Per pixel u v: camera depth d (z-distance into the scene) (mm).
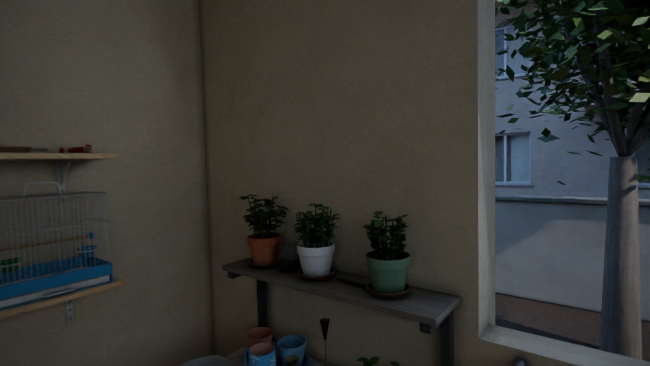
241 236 1699
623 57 2487
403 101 1157
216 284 1845
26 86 1270
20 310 1071
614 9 1989
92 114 1434
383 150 1211
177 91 1716
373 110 1226
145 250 1606
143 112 1592
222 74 1717
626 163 2798
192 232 1788
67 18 1364
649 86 2630
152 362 1637
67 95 1367
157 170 1645
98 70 1449
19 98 1255
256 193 1616
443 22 1064
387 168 1206
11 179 1241
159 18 1643
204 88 1812
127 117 1539
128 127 1542
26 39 1268
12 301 1070
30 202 1283
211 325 1881
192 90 1778
